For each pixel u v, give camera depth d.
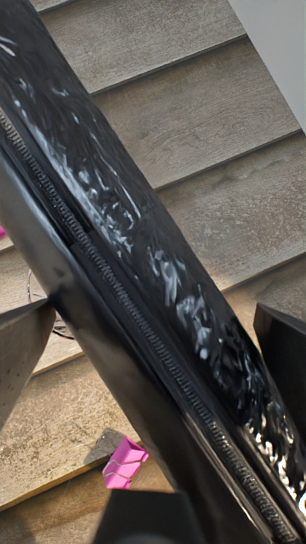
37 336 0.096
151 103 0.427
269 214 0.398
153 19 0.450
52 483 0.348
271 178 0.406
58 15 0.454
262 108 0.423
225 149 0.414
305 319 0.375
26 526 0.341
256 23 0.418
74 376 0.367
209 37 0.444
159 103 0.427
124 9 0.454
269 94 0.427
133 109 0.426
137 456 0.339
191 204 0.401
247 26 0.437
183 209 0.400
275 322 0.090
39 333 0.097
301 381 0.078
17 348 0.085
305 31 0.351
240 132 0.418
